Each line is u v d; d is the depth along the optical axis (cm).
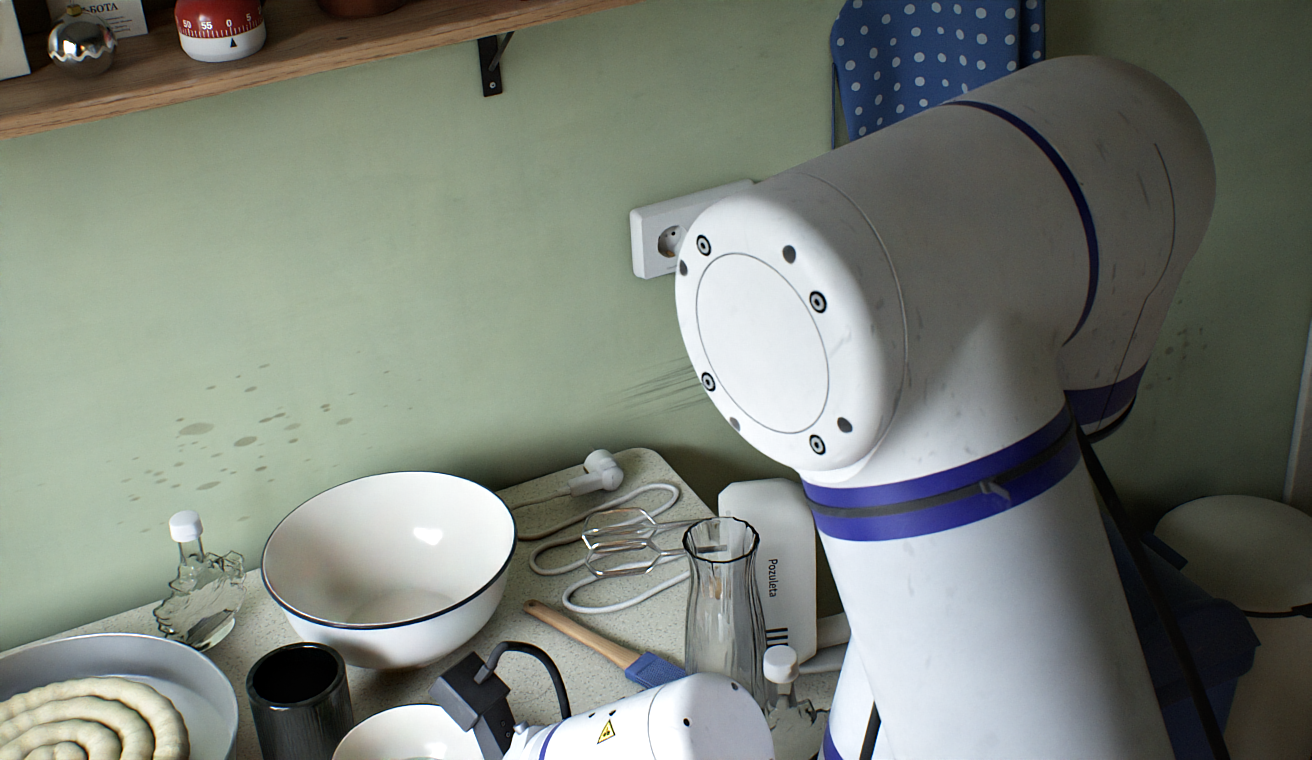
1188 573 233.9
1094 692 78.5
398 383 183.3
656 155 185.3
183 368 171.3
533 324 187.7
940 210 75.1
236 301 170.7
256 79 141.5
